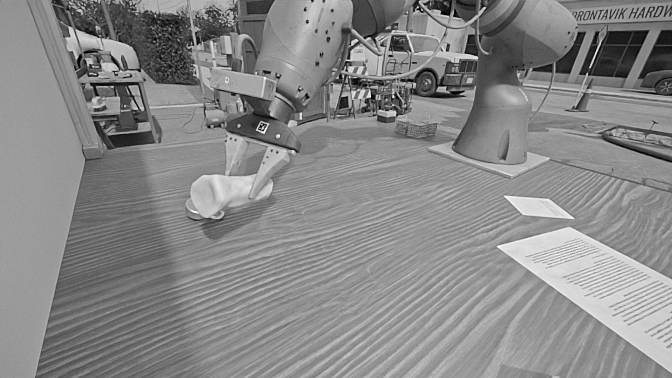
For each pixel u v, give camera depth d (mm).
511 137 842
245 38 361
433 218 576
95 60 3638
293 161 845
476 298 387
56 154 541
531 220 584
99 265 415
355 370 292
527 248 495
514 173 794
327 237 502
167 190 642
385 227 539
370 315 355
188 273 408
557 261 465
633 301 392
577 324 354
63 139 622
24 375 256
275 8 399
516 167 840
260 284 394
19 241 316
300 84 396
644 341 334
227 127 429
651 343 332
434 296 387
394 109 6025
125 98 4464
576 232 549
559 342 330
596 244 514
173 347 306
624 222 592
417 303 375
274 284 396
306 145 996
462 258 464
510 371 297
